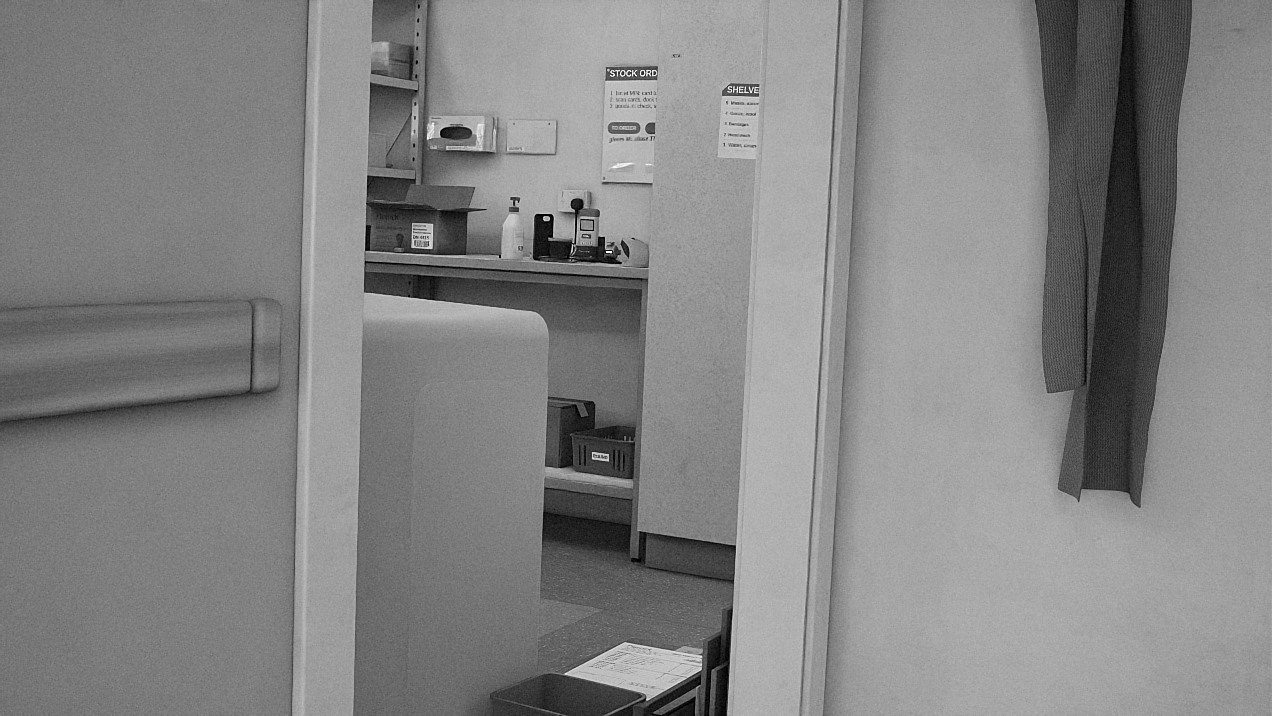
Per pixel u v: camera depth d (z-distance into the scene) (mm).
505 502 2464
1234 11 1853
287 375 1080
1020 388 2009
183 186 974
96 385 902
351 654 1154
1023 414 2010
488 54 5319
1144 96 1819
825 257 2026
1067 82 1884
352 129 1104
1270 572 1874
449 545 2392
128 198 933
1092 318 1855
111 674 952
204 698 1030
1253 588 1884
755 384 2082
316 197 1075
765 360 2073
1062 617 2001
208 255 1000
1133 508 1949
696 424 4354
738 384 4284
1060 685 2007
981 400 2035
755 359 2080
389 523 2312
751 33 4199
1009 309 2010
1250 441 1876
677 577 4416
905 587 2102
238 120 1014
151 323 938
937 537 2076
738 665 2121
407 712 2366
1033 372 2000
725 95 4247
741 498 2109
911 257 2069
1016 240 2000
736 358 4282
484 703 2474
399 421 2307
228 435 1031
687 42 4294
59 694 915
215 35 988
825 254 2025
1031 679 2026
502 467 2452
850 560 2138
